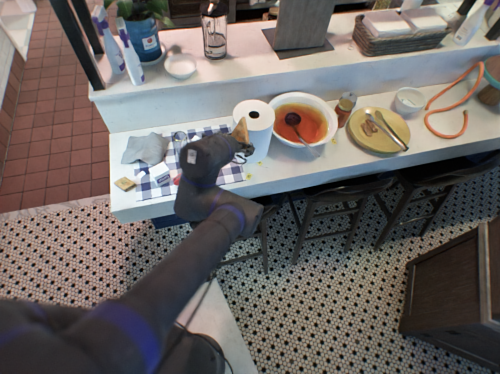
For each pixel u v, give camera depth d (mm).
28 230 1959
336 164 1221
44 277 1807
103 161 2278
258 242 1985
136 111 1186
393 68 1336
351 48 1282
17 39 3012
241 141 999
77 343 292
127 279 1822
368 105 1414
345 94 1341
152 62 1135
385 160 1259
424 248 2014
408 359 1660
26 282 1788
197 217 803
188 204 779
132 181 1105
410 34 1196
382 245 2012
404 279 1897
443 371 1637
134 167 1167
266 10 3509
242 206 754
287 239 2005
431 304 1532
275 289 1829
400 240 2037
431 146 1295
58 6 818
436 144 1303
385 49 1237
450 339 1495
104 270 1845
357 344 1689
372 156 1251
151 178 1145
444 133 1340
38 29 3116
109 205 2081
